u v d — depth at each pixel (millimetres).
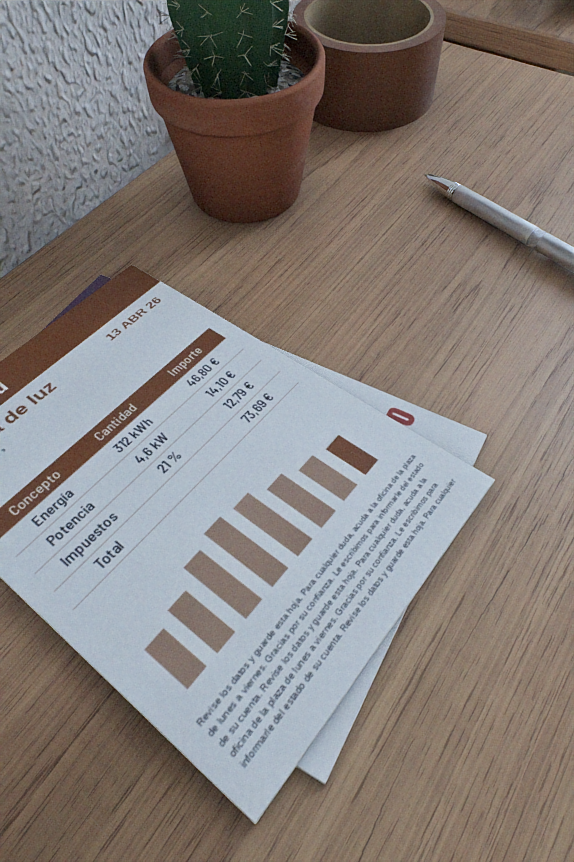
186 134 303
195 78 308
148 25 353
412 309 310
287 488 248
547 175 369
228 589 225
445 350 294
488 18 480
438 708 207
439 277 322
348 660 210
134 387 278
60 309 315
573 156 379
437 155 383
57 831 190
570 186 363
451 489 246
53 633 223
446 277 322
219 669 209
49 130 331
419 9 399
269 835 188
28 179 334
